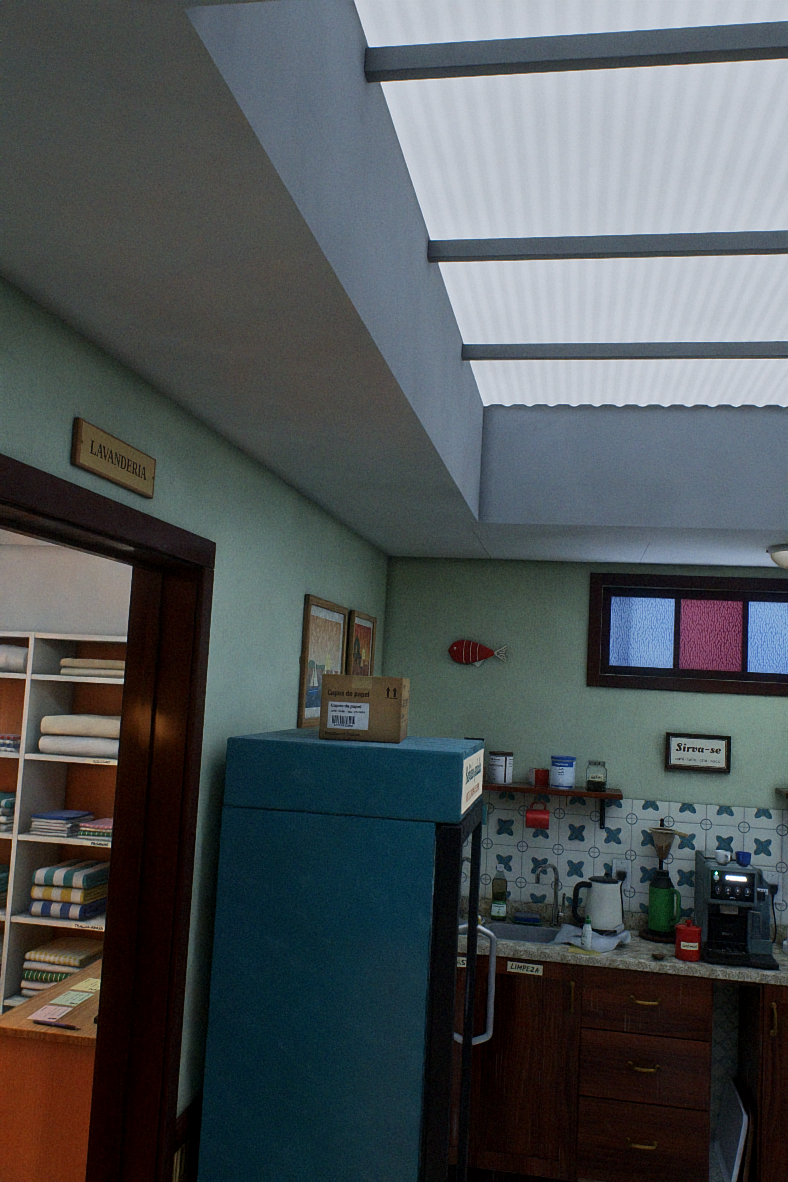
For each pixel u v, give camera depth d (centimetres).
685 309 259.6
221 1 85.5
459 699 445.5
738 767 422.0
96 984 282.0
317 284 146.0
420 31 152.6
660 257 230.7
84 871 435.1
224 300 154.2
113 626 478.0
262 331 167.2
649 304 258.8
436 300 236.2
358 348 173.2
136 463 193.6
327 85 133.9
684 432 341.4
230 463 248.8
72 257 140.9
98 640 434.7
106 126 106.3
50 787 458.0
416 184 199.4
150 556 210.4
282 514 293.6
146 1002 221.5
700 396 334.5
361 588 403.8
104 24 89.4
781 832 415.7
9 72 97.5
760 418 337.4
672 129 176.7
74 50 93.4
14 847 431.6
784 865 414.2
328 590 350.7
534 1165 372.5
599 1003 374.1
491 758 427.1
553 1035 376.6
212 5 93.1
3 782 477.6
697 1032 367.1
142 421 198.5
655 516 340.3
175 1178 228.5
